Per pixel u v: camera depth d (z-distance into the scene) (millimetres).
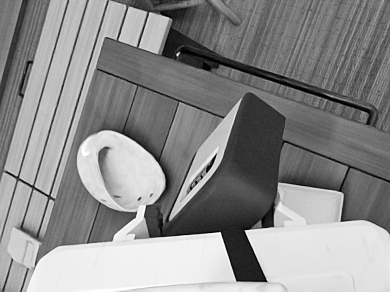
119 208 586
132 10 984
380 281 185
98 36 1028
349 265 200
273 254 213
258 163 264
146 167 605
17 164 1148
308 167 518
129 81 636
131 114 631
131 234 254
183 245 228
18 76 1739
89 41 1039
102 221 655
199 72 581
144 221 270
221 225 259
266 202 247
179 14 1413
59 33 1089
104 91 652
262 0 1289
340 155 502
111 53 646
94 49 1044
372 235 214
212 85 573
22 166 1140
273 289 109
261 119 308
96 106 658
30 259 1084
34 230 1122
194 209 257
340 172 502
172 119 601
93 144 615
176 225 269
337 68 1196
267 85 1283
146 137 619
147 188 606
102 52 653
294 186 506
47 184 1101
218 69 1352
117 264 221
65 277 218
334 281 196
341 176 501
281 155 533
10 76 1758
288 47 1255
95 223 661
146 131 619
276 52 1271
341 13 1189
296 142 524
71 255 232
